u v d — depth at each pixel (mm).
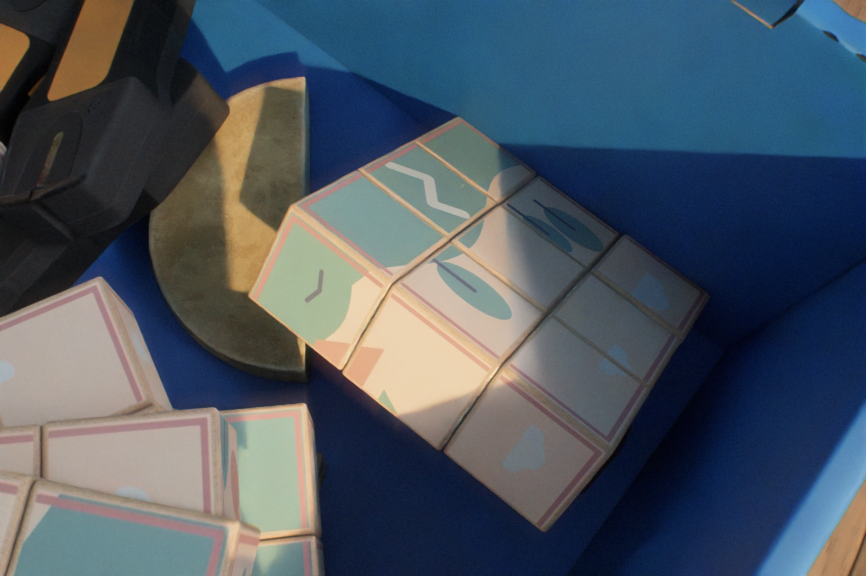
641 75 341
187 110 434
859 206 318
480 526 442
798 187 332
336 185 371
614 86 357
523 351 344
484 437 346
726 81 313
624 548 369
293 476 354
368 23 446
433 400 350
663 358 382
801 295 385
